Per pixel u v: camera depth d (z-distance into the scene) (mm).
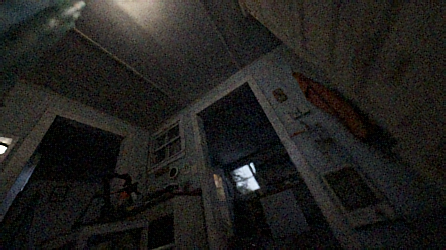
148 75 1971
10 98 1510
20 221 1995
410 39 347
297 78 1596
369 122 1044
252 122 3606
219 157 4922
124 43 1606
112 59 1706
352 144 1161
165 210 1344
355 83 601
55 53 1529
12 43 548
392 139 1053
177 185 1897
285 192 3189
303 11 667
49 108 1727
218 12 1584
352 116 1075
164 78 2065
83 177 2888
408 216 846
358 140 1152
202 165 1855
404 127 493
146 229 1199
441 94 343
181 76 2104
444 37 292
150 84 2088
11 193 1724
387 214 869
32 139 1485
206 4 1503
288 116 1539
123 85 2001
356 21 445
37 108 1651
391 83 456
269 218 3053
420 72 365
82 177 2857
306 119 1433
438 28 293
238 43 1914
